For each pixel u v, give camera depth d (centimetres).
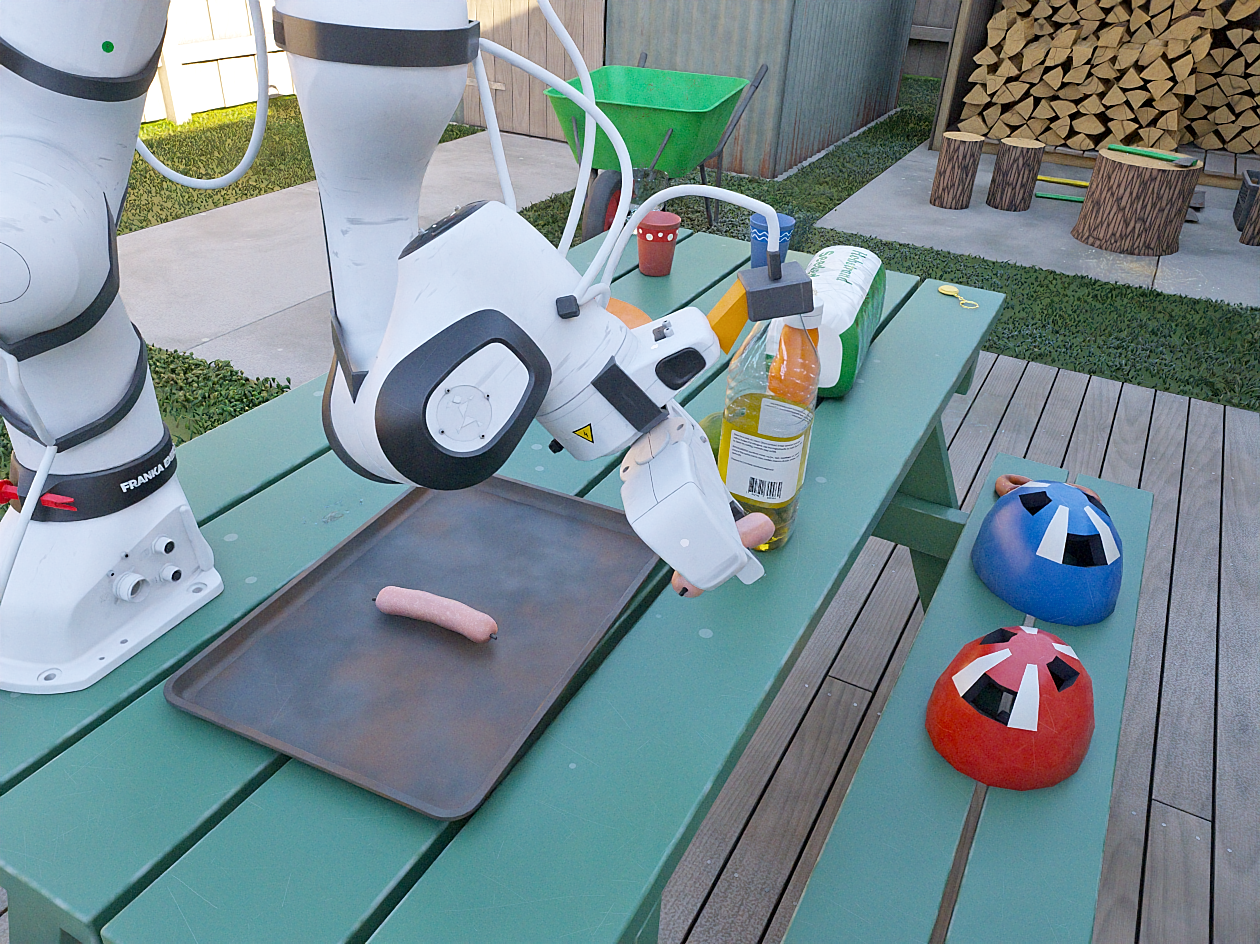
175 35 522.7
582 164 66.1
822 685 184.6
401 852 65.7
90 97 66.6
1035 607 135.9
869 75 603.4
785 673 85.1
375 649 82.3
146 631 81.7
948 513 164.8
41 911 63.9
